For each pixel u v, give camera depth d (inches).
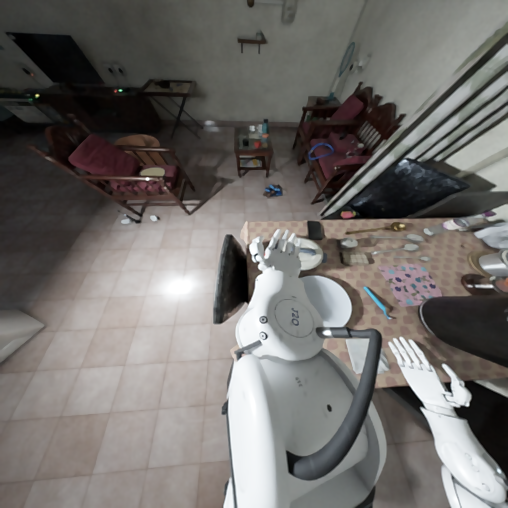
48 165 79.14
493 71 20.94
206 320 45.04
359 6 63.18
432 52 41.53
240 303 24.62
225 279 17.72
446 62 38.78
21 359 38.99
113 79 82.11
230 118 103.38
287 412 3.44
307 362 4.89
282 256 10.80
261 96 92.00
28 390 36.13
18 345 39.58
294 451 3.02
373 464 3.43
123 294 47.94
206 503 29.10
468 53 34.96
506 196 27.70
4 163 78.71
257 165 75.60
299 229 29.27
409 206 36.49
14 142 88.78
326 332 4.79
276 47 73.23
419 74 44.79
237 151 63.24
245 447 3.23
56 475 30.13
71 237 57.76
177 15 63.62
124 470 30.72
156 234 59.80
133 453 31.87
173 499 29.20
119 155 47.74
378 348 3.75
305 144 74.02
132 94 80.18
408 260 26.64
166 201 69.05
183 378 38.22
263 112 100.56
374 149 60.26
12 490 29.08
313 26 67.65
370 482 3.42
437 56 40.51
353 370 18.53
